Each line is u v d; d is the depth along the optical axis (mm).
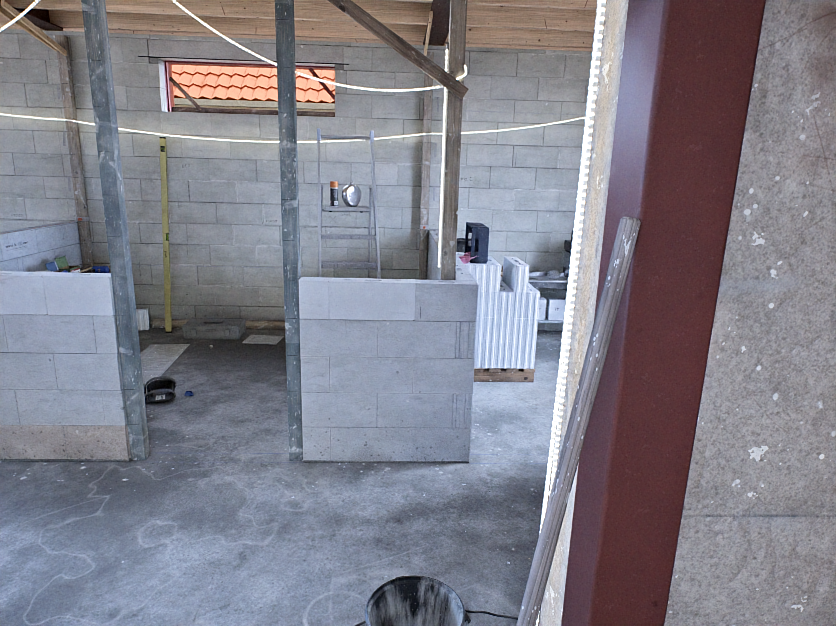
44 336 2848
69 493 2734
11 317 2817
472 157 5297
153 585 2157
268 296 5545
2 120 5050
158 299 5508
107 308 2826
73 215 5278
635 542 819
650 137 680
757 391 927
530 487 2900
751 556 1007
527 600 760
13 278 2770
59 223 5038
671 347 746
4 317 2816
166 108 5181
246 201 5311
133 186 5236
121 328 2871
